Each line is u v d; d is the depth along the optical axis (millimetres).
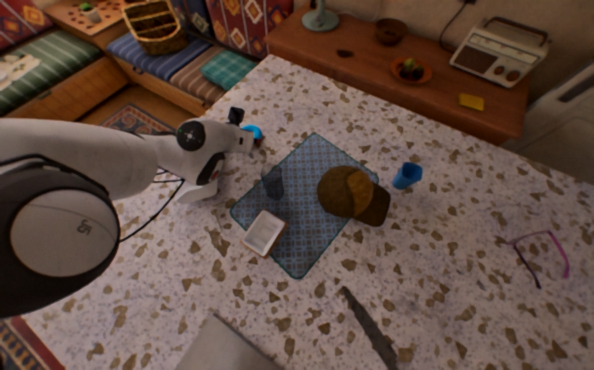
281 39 1086
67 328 538
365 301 569
